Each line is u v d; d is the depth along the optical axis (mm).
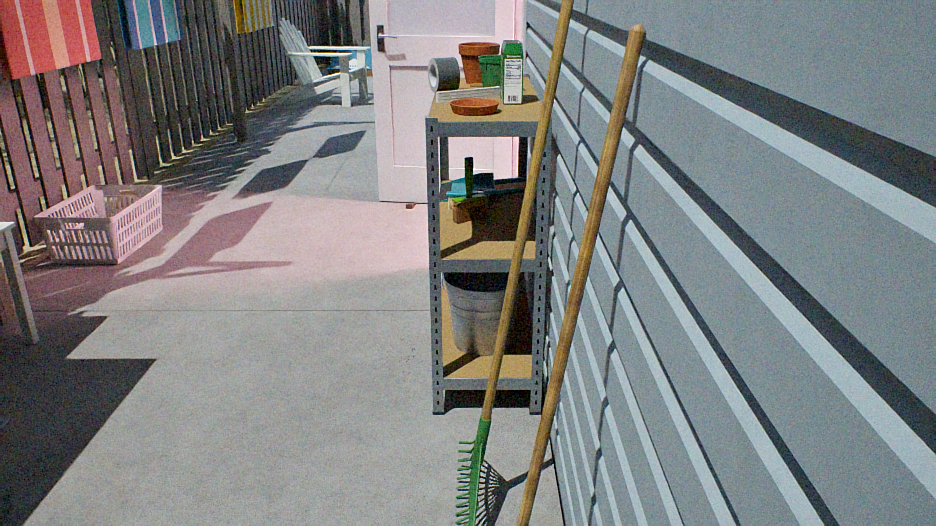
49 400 2517
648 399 1017
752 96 680
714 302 738
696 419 798
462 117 2115
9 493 2071
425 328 3005
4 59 2941
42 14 3119
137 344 2890
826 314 539
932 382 388
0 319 3034
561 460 2029
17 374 2680
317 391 2561
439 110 2221
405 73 4314
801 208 543
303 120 7143
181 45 5752
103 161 4527
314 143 6200
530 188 1650
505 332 1789
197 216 4384
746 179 652
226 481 2114
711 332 793
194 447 2265
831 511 498
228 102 6853
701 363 783
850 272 473
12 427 2370
